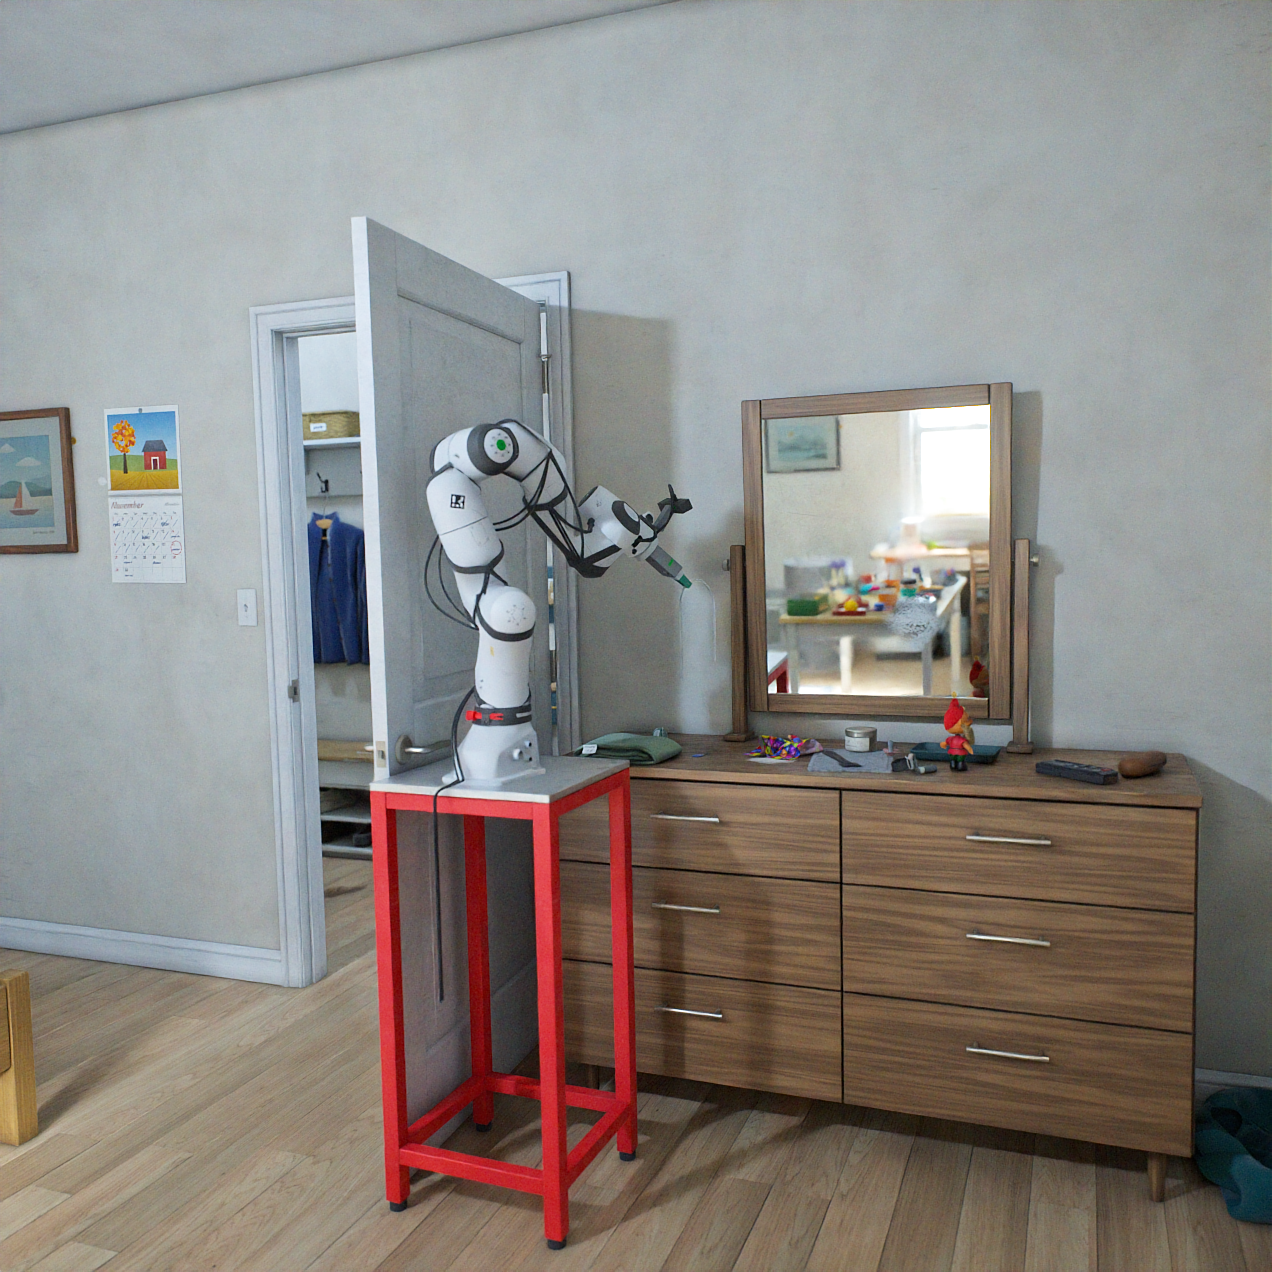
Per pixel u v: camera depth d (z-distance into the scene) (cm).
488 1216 238.7
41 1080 306.5
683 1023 267.5
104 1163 263.6
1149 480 267.5
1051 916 236.1
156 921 387.1
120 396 373.2
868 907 249.5
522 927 308.8
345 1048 321.3
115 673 384.2
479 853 267.4
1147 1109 232.8
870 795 247.2
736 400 300.7
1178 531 266.3
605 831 270.4
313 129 339.0
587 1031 276.7
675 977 267.2
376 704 241.4
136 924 390.4
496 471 232.7
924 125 278.4
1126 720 273.8
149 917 388.1
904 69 278.9
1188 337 262.2
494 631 230.2
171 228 360.2
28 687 398.6
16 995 270.6
